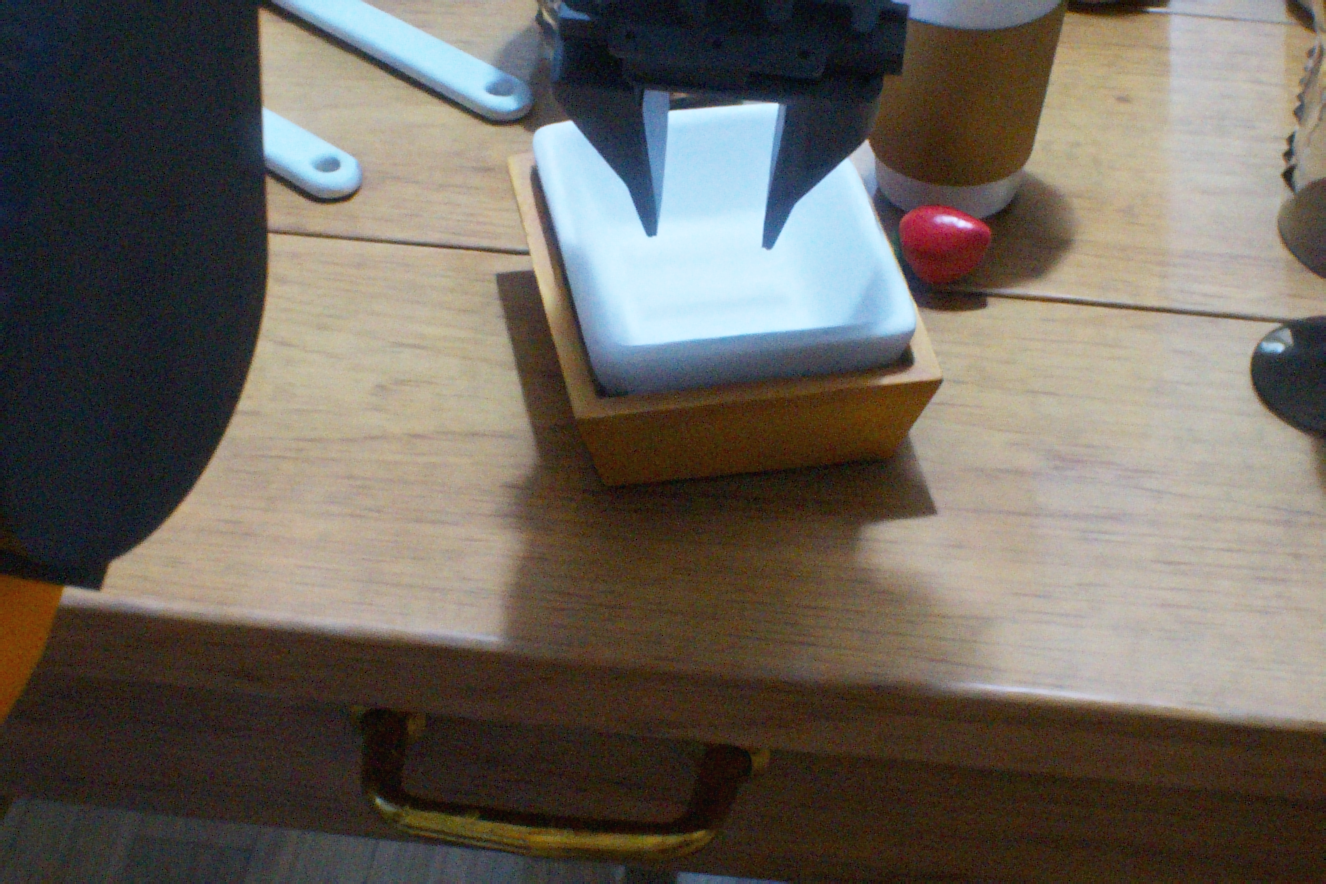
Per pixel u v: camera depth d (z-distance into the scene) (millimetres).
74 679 839
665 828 791
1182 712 733
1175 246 889
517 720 762
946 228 852
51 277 369
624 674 747
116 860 1705
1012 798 820
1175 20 992
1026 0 839
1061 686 738
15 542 383
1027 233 892
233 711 838
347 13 970
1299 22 994
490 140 927
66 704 845
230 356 416
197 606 756
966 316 859
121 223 380
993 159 876
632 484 797
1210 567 774
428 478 797
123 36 368
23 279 364
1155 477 803
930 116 864
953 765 752
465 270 872
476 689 756
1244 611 761
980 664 744
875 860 842
